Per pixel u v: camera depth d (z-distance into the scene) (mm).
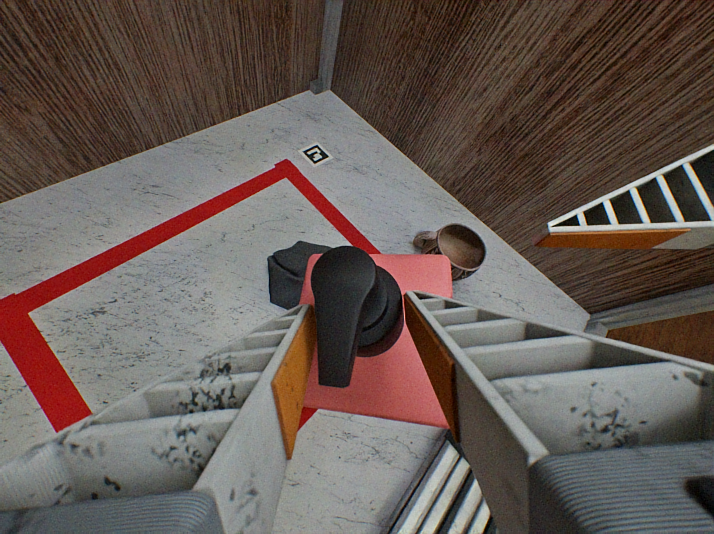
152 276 481
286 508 383
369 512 400
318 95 797
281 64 673
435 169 717
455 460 423
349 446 430
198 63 541
